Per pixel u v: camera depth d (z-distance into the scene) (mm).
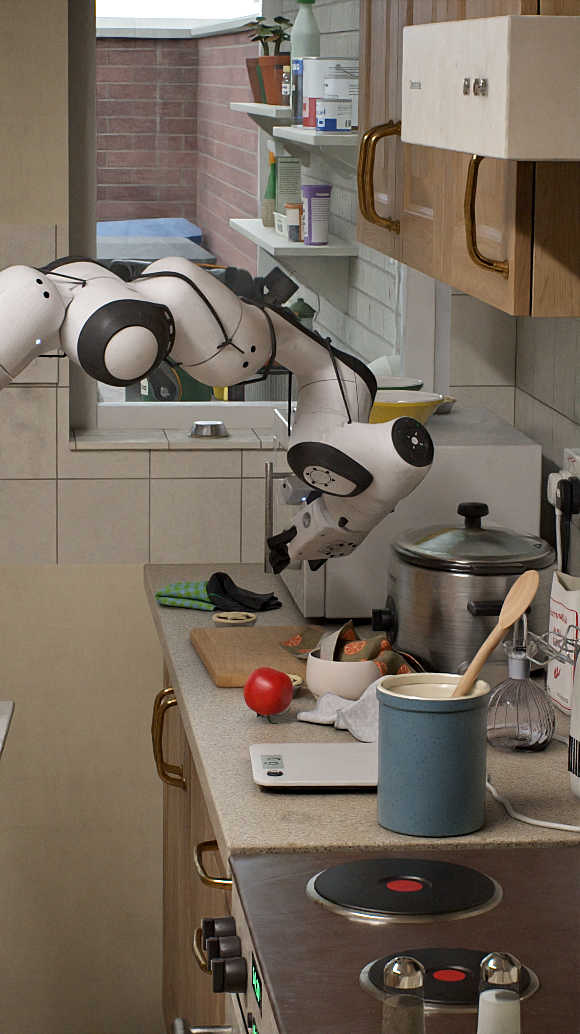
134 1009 4443
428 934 2492
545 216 2682
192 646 3700
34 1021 4427
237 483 4316
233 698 3396
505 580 3459
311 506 3510
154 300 3135
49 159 4197
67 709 4346
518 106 2097
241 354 3210
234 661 3527
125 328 3062
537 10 2649
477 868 2701
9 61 4165
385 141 3585
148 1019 4449
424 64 2493
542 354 4124
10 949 4402
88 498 4293
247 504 4324
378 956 2428
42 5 4157
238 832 2798
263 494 4324
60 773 4362
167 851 4321
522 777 3030
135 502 4302
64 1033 4436
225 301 3188
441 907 2547
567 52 2095
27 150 4191
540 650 3507
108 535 4306
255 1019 2500
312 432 3354
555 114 2102
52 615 4318
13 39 4160
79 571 4311
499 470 3828
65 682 4338
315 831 2805
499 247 2764
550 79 2097
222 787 2973
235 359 3209
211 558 4332
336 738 3198
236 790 2961
